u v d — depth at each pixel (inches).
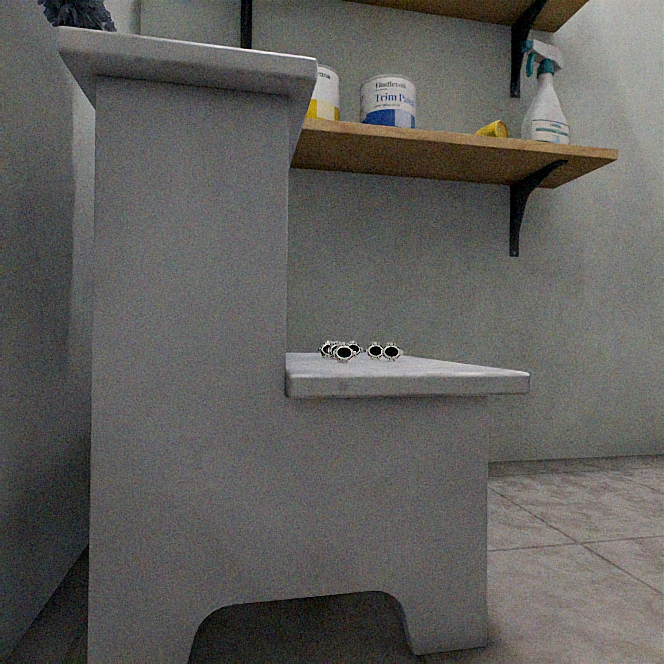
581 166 37.12
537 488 34.44
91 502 14.31
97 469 14.34
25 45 16.77
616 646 16.95
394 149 34.13
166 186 14.77
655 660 16.24
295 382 14.51
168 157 14.79
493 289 41.70
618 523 28.15
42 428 18.66
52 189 19.36
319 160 36.47
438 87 40.77
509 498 32.26
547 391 42.70
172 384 14.78
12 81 15.84
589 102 43.69
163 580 14.70
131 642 14.51
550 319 42.79
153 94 14.71
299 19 38.42
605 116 44.02
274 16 38.02
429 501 16.44
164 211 14.76
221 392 15.07
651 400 44.87
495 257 41.75
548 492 33.59
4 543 15.70
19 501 16.75
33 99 17.47
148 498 14.63
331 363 19.69
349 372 15.18
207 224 15.01
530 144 34.13
